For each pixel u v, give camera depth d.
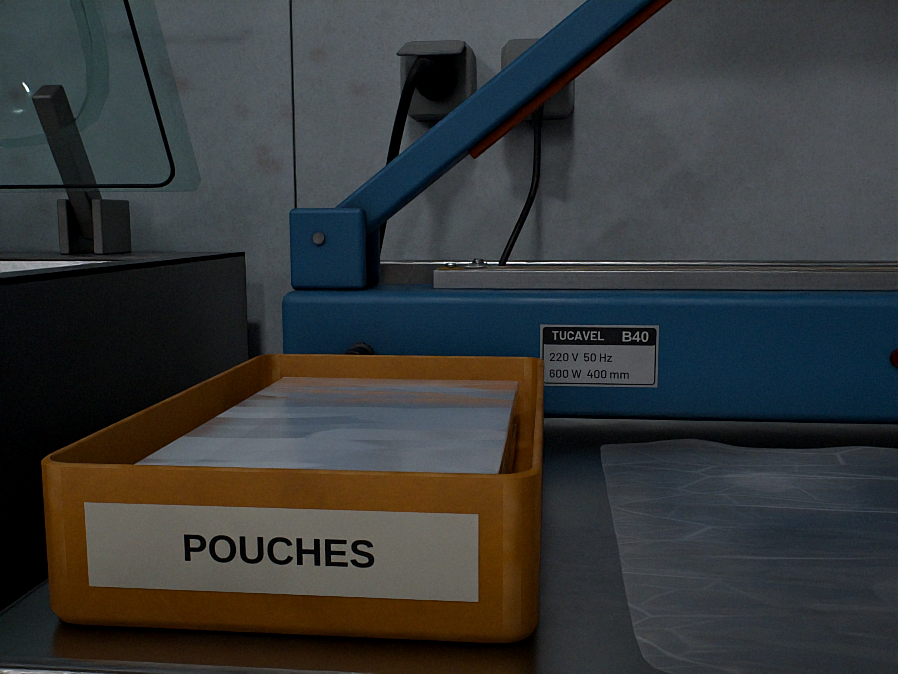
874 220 0.928
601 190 0.952
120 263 0.689
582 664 0.295
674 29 0.924
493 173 0.962
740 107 0.927
